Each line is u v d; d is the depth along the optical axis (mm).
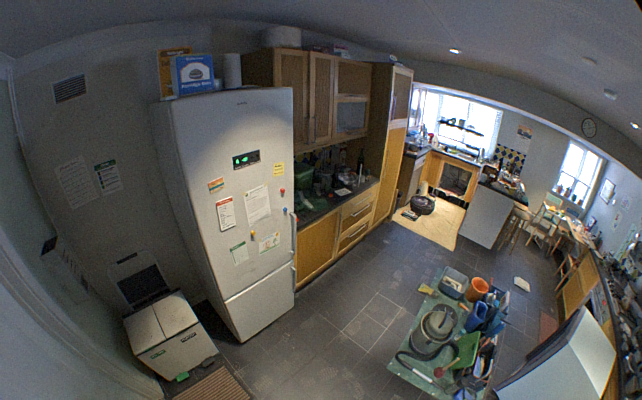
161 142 1002
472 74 1810
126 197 1245
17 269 403
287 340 1740
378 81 1834
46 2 195
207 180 907
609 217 914
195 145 805
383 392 1276
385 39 1535
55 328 552
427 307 1894
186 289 1898
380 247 2710
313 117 1517
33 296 462
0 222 367
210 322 1871
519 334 1330
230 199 1023
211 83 918
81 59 689
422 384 1261
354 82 1707
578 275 1114
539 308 1472
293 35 1186
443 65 2040
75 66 683
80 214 1041
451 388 1082
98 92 858
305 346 1687
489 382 1070
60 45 532
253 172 1057
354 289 2186
